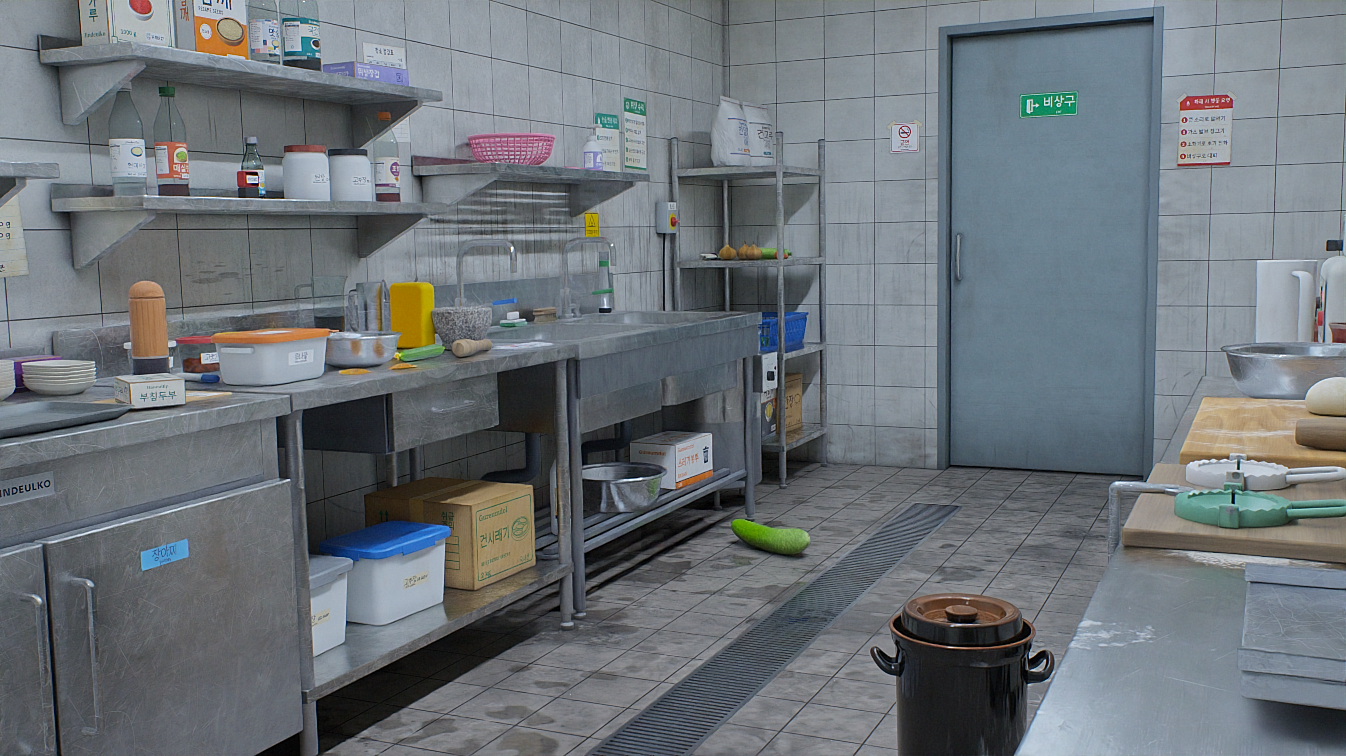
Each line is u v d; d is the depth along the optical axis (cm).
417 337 366.2
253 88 344.2
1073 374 603.3
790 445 591.2
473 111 449.8
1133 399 593.3
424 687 336.9
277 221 363.3
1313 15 539.5
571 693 330.0
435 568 339.3
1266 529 124.7
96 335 305.1
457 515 354.1
